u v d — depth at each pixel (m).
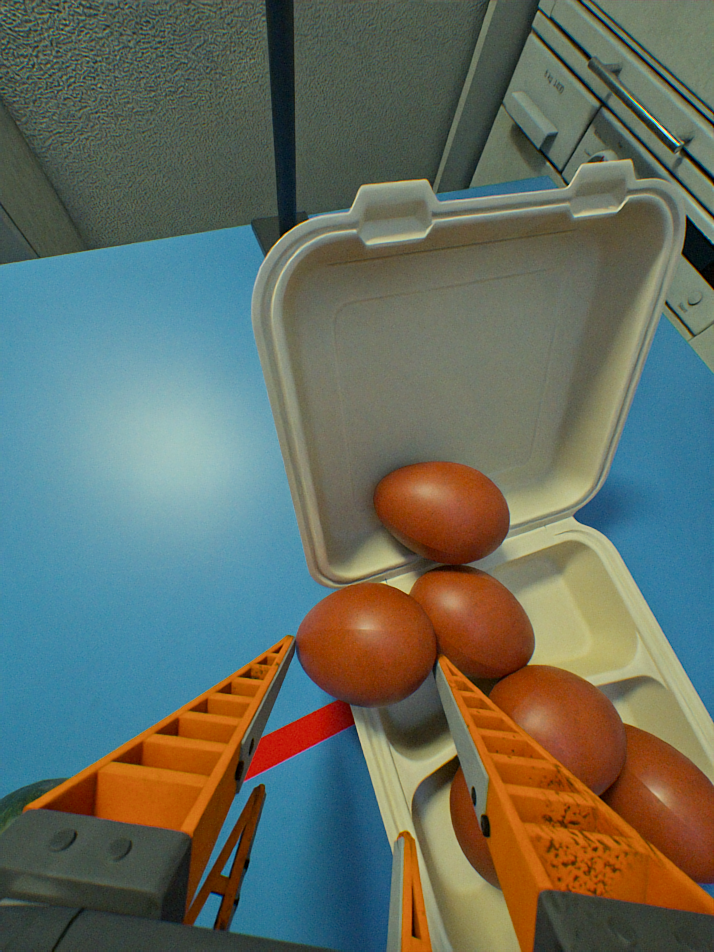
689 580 0.308
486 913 0.207
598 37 0.553
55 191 0.637
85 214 0.688
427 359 0.208
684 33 0.476
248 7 0.539
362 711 0.214
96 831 0.080
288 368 0.154
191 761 0.108
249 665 0.160
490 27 0.637
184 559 0.268
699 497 0.338
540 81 0.651
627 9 0.520
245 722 0.121
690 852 0.180
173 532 0.274
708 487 0.343
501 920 0.202
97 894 0.071
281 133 0.294
